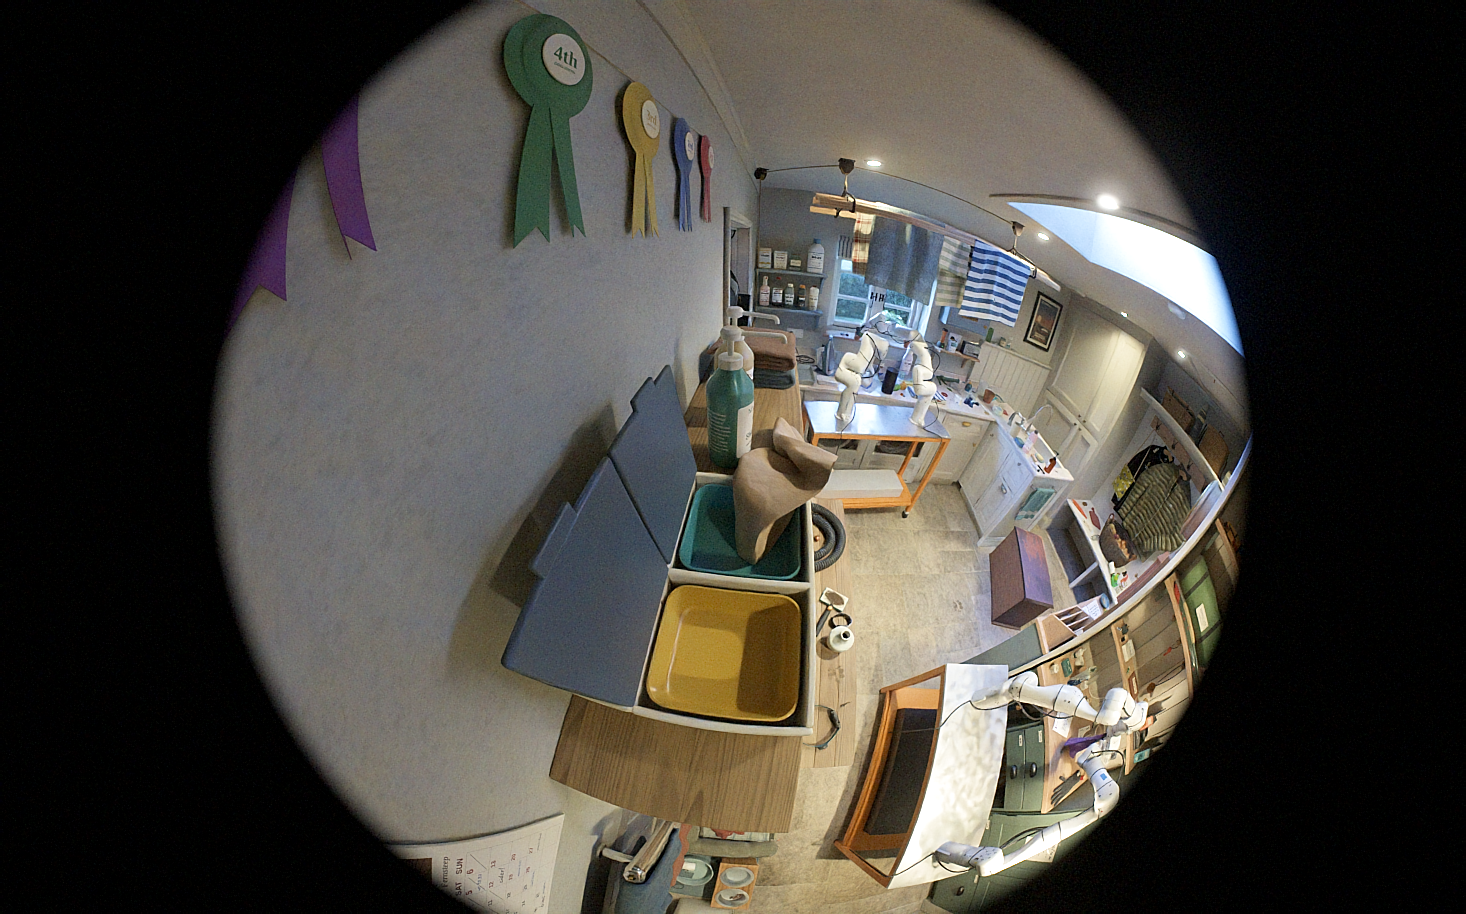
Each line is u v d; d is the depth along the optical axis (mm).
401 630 71
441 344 103
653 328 402
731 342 389
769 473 392
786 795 155
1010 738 518
